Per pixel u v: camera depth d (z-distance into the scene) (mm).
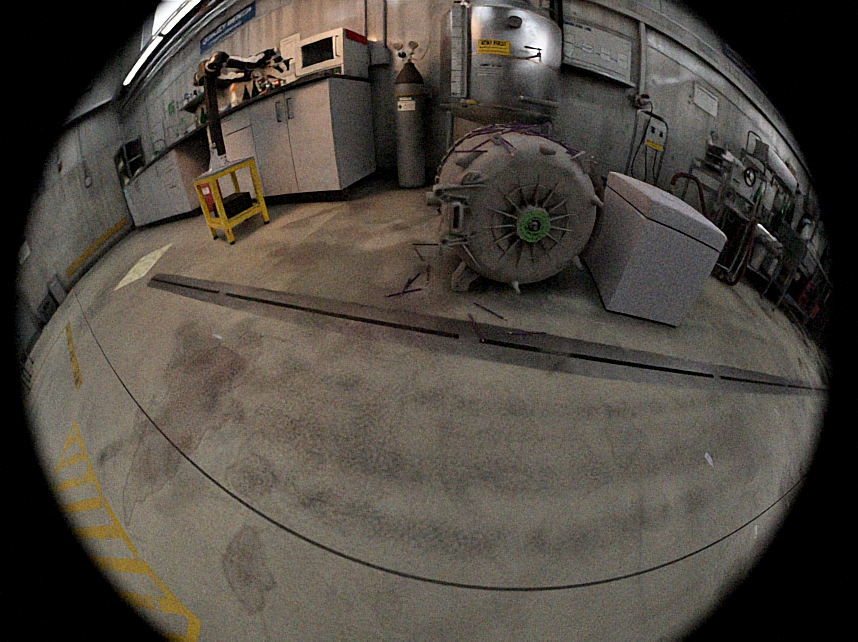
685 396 529
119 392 498
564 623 196
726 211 1057
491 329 758
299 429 528
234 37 963
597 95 1105
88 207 1408
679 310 691
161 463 384
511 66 750
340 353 695
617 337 724
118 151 1471
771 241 664
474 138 699
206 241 1381
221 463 435
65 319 824
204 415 519
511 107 900
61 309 988
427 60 1254
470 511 409
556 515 382
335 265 1020
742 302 910
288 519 375
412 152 1599
